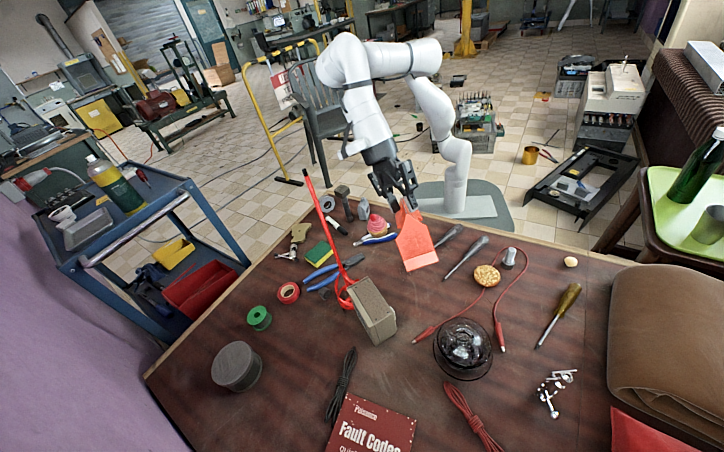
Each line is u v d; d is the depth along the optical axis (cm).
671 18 163.3
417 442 45.9
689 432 37.7
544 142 199.8
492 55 408.6
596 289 59.4
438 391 51.2
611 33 399.0
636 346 43.1
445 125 85.4
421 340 59.3
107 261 195.7
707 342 38.5
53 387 35.8
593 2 443.3
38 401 30.9
